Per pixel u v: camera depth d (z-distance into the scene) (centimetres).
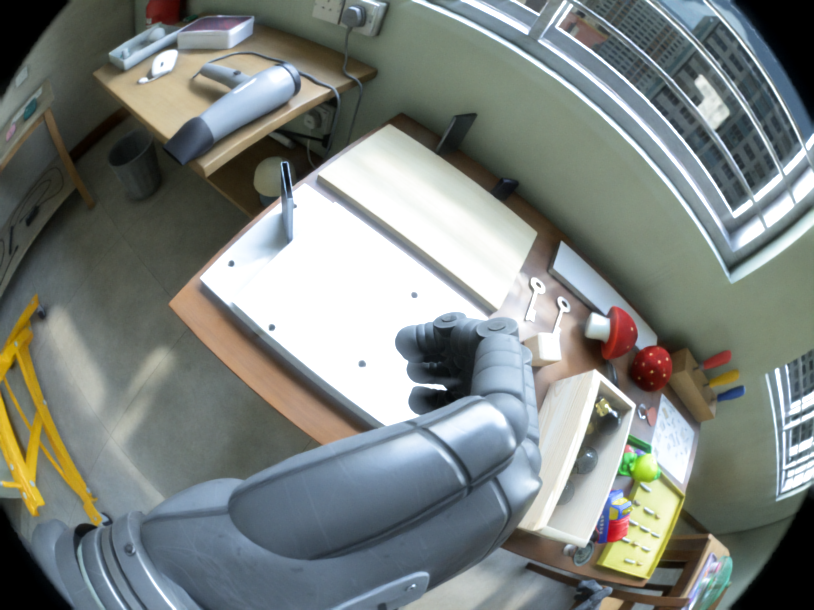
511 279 53.4
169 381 94.1
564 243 61.4
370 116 72.7
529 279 56.8
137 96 41.3
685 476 53.1
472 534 5.9
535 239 61.2
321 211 47.9
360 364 41.4
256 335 40.4
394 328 42.8
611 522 37.3
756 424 51.4
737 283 41.3
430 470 5.6
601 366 55.1
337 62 58.2
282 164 37.0
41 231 85.3
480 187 59.6
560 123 49.1
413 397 15.3
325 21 54.2
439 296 46.4
